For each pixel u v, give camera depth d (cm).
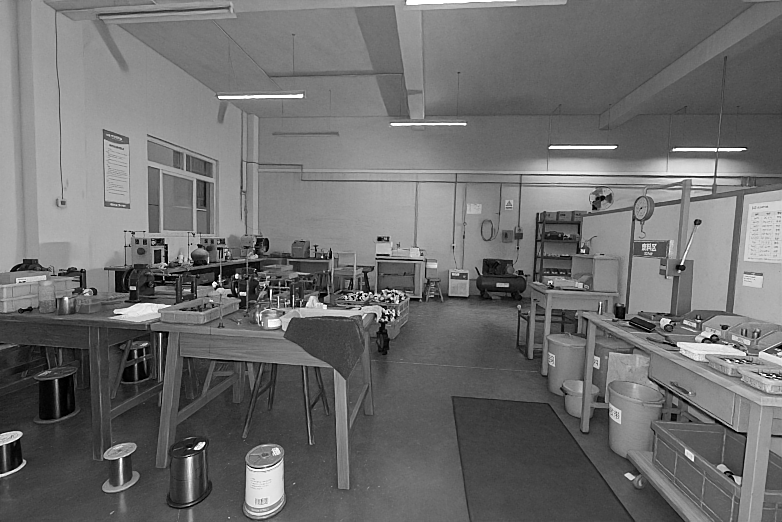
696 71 447.6
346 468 159.7
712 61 422.0
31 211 339.0
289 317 169.3
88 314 181.1
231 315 188.9
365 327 174.1
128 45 450.0
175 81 535.3
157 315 183.3
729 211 187.5
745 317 169.2
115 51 431.8
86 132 399.5
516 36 434.3
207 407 230.7
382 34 439.1
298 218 770.9
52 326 177.8
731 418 110.9
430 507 150.6
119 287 381.1
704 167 673.0
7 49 321.4
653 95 524.2
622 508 152.3
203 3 279.4
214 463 174.9
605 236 318.6
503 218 721.6
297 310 179.6
